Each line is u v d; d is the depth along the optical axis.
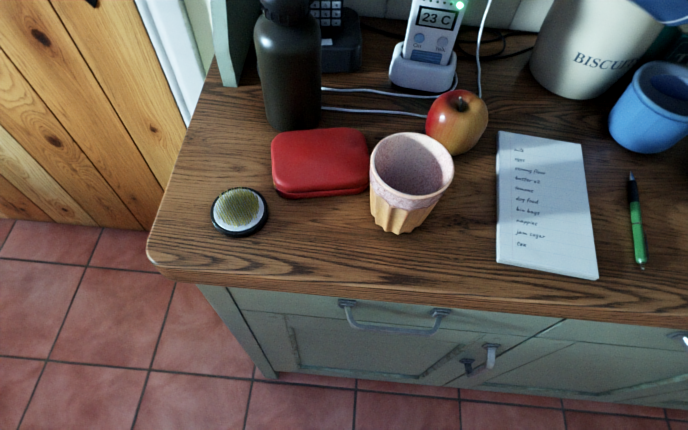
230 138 0.518
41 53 0.791
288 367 1.033
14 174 1.186
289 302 0.573
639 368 0.772
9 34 0.759
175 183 0.481
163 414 1.168
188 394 1.197
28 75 0.844
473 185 0.497
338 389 1.221
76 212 1.362
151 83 0.835
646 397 0.978
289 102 0.474
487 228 0.468
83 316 1.296
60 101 0.904
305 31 0.414
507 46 0.631
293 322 0.663
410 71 0.543
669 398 0.965
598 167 0.519
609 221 0.479
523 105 0.568
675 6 0.363
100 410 1.167
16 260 1.382
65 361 1.230
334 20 0.544
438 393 1.225
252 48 0.604
